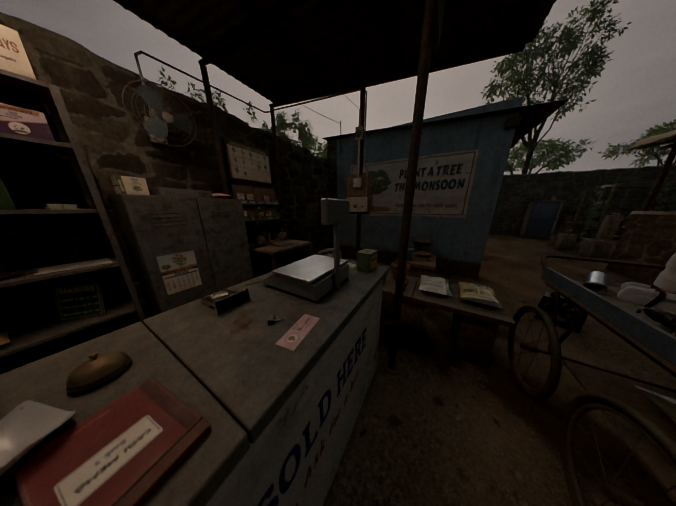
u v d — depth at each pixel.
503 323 1.194
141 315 1.287
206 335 0.517
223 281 1.682
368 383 1.159
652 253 2.903
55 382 0.386
